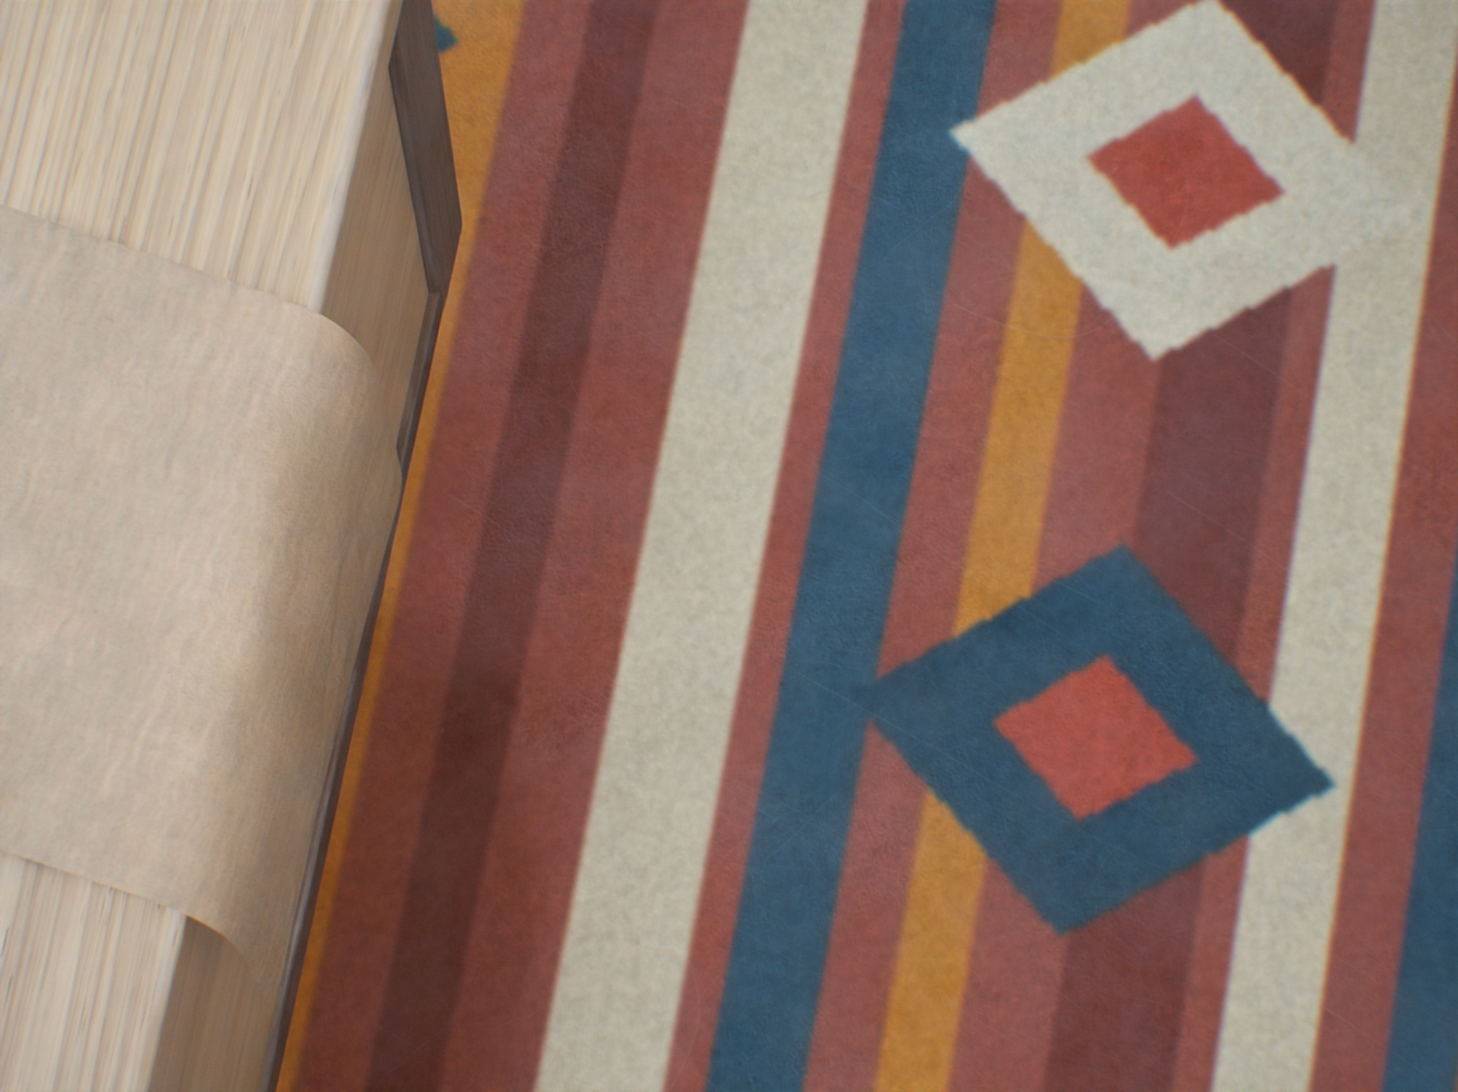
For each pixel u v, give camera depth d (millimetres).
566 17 1297
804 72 1294
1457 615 1248
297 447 818
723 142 1287
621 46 1295
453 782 1228
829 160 1285
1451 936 1221
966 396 1265
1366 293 1276
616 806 1227
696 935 1217
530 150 1285
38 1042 783
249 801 807
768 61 1294
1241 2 1303
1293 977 1217
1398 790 1233
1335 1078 1209
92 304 822
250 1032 1018
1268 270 1278
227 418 815
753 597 1246
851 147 1287
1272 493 1258
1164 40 1299
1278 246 1280
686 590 1246
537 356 1266
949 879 1223
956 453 1260
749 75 1293
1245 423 1264
